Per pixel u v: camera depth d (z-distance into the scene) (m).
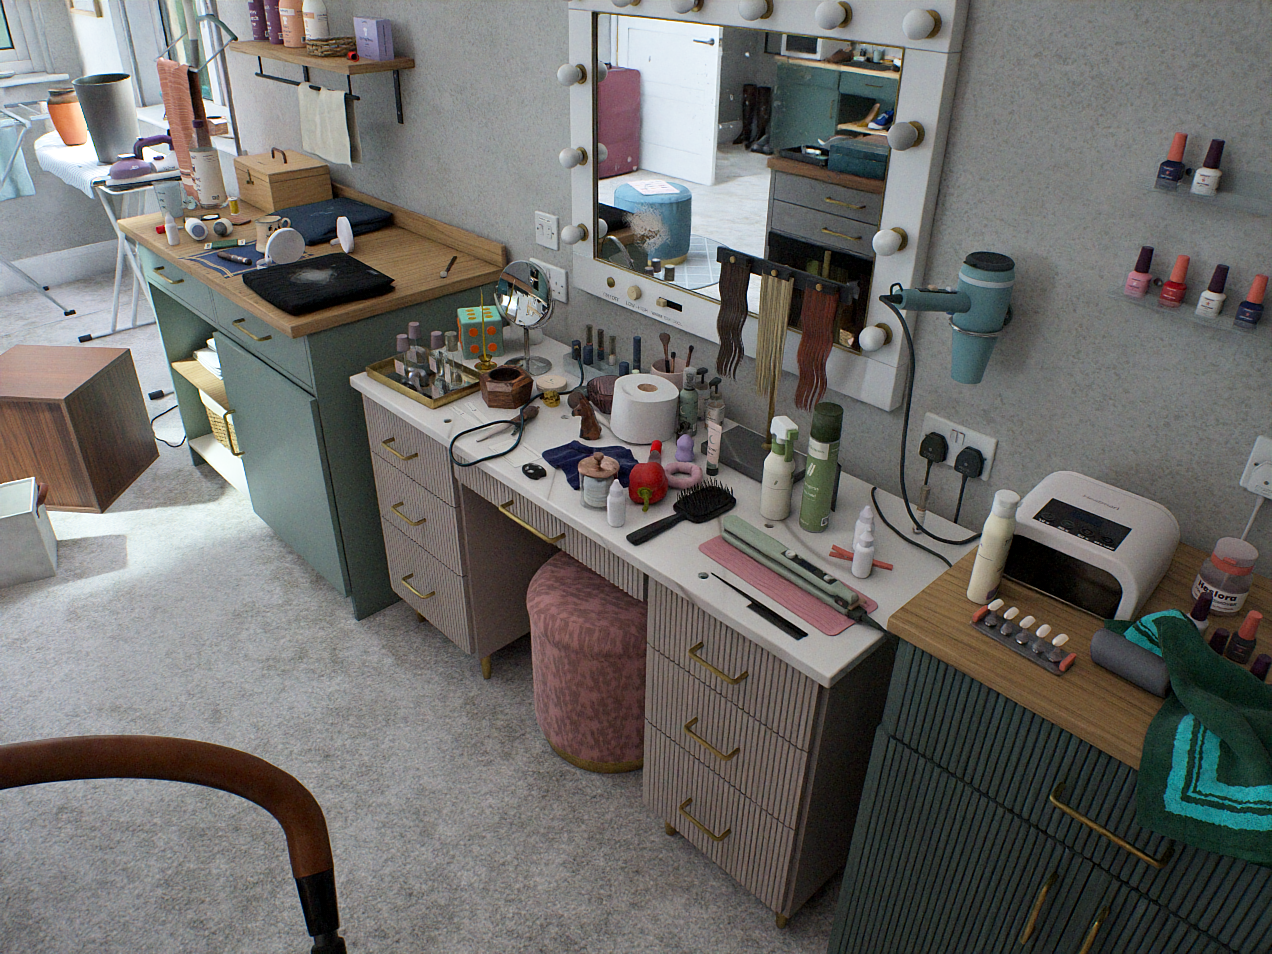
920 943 1.478
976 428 1.655
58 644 2.489
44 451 2.933
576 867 1.943
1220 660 1.099
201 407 3.239
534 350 2.358
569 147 2.166
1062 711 1.117
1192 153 1.250
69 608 2.620
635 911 1.857
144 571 2.778
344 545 2.469
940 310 1.427
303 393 2.267
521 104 2.235
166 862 1.921
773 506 1.700
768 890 1.709
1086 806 1.150
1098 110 1.318
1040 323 1.499
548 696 2.092
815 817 1.606
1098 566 1.233
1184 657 1.118
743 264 1.736
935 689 1.265
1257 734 1.040
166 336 3.057
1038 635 1.182
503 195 2.415
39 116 4.101
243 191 3.006
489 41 2.237
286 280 2.274
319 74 2.881
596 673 1.973
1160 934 1.134
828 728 1.482
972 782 1.277
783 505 1.700
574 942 1.797
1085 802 1.148
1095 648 1.171
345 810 2.053
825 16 1.467
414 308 2.338
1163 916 1.121
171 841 1.966
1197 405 1.365
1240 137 1.201
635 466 1.755
